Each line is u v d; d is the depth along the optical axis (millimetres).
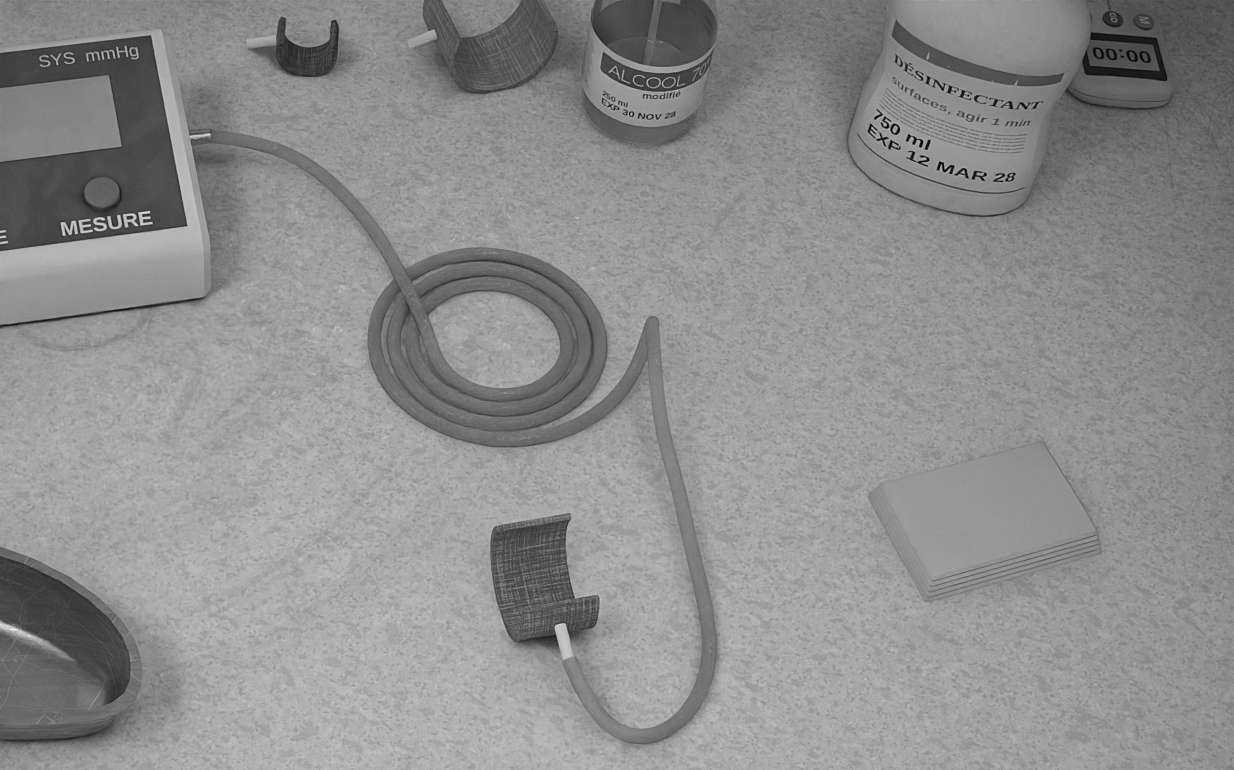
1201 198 1259
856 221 1224
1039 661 1069
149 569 1056
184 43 1258
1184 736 1052
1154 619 1089
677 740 1027
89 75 1139
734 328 1172
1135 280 1217
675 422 1133
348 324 1151
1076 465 1140
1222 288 1220
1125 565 1106
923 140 1199
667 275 1189
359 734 1015
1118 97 1284
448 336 1152
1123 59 1293
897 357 1170
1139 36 1306
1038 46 1132
